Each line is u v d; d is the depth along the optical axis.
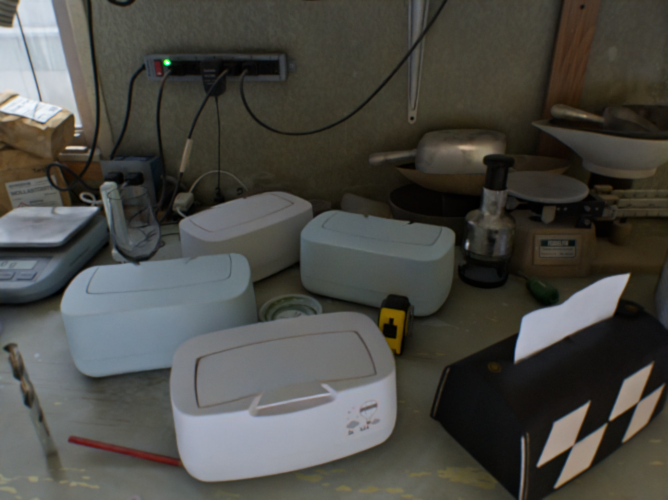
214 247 0.782
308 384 0.479
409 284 0.730
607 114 0.891
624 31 0.934
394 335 0.668
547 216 0.837
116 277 0.678
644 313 0.570
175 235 1.044
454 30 0.964
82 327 0.601
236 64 0.981
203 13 0.996
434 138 0.961
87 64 1.063
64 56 1.101
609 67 0.965
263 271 0.850
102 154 1.155
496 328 0.737
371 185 1.126
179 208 1.076
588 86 0.985
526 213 0.912
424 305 0.738
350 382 0.486
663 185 1.058
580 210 0.848
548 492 0.482
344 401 0.482
